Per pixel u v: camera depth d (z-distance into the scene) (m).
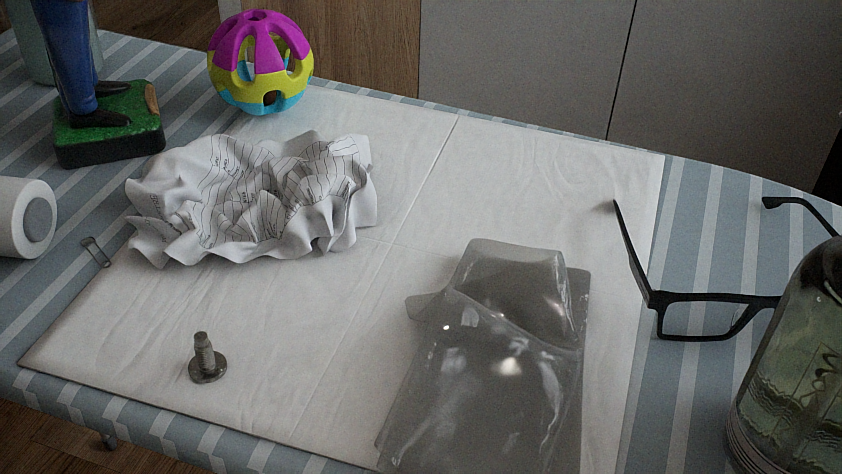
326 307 0.510
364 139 0.608
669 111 1.764
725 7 1.584
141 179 0.566
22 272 0.525
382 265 0.540
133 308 0.502
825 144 1.692
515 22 1.753
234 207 0.564
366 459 0.428
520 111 1.890
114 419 0.447
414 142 0.645
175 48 0.747
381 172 0.616
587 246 0.560
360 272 0.534
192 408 0.448
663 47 1.677
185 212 0.530
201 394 0.455
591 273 0.540
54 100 0.634
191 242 0.523
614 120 1.823
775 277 0.546
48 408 0.459
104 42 0.751
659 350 0.494
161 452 0.444
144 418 0.446
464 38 1.819
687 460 0.437
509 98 1.878
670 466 0.434
